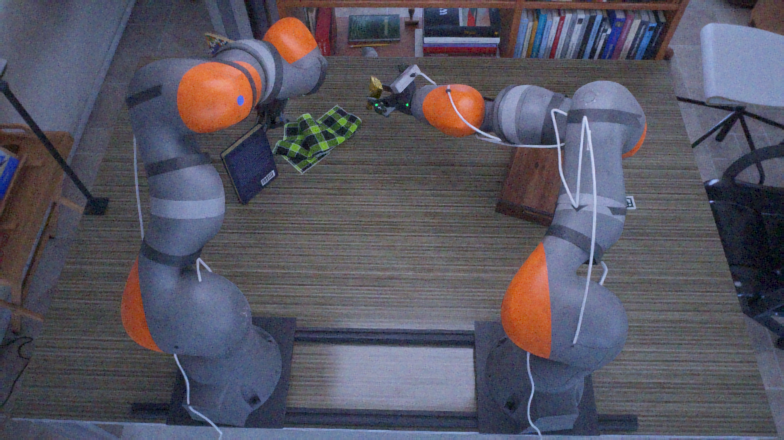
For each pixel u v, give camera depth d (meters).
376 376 1.497
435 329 1.531
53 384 1.494
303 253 1.690
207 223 1.085
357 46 2.341
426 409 1.451
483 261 1.669
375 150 1.888
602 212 1.121
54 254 2.667
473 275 1.646
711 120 3.047
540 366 1.243
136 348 1.543
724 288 1.614
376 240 1.710
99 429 1.773
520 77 2.054
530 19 2.080
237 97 1.037
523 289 1.118
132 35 3.453
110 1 3.334
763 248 2.040
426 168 1.847
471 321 1.573
